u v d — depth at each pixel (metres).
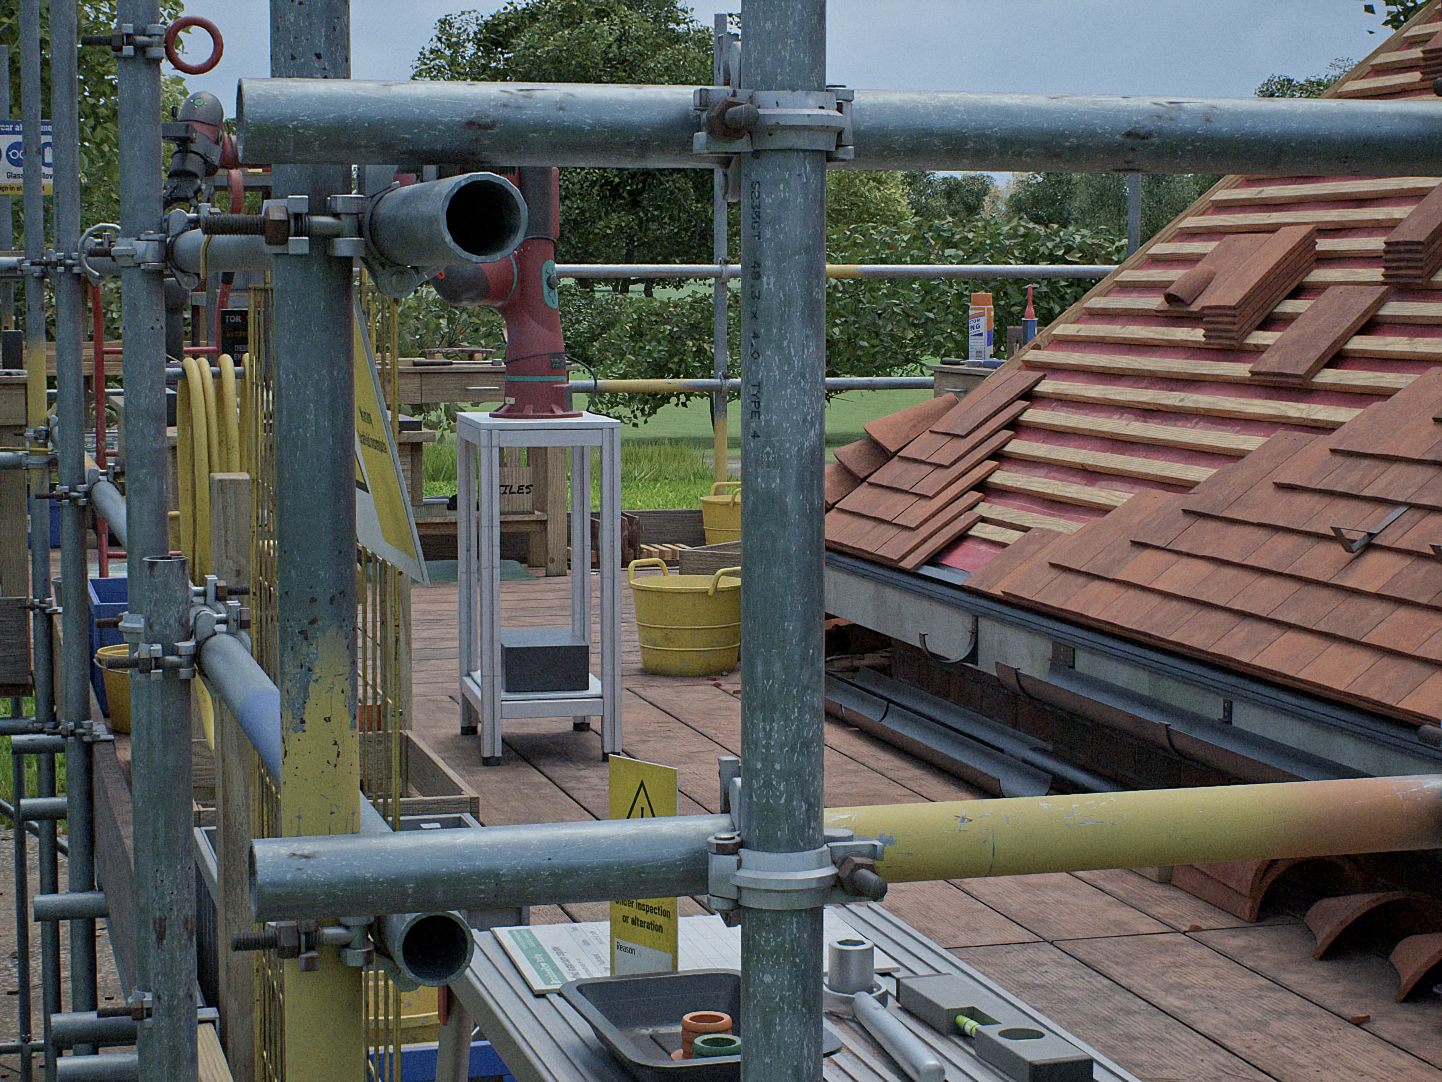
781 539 1.554
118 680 6.377
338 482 1.668
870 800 5.589
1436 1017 3.935
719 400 10.461
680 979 2.038
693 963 2.217
